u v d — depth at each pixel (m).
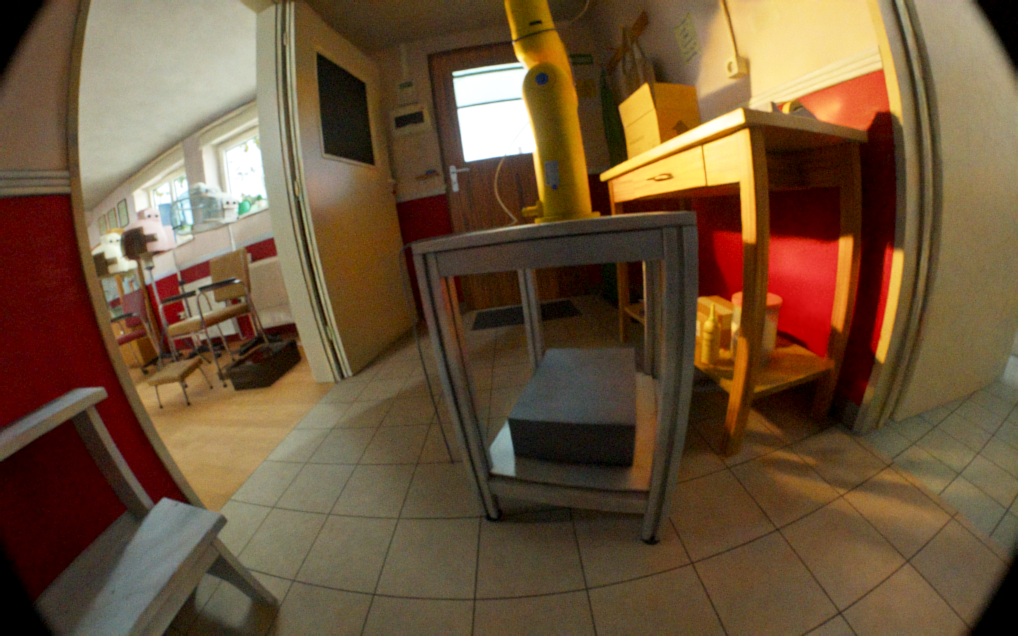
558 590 0.419
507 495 0.544
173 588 0.198
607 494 0.475
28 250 0.196
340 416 1.093
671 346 0.354
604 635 0.325
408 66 1.852
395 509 0.644
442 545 0.540
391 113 1.893
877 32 0.252
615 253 0.347
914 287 0.389
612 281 1.971
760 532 0.412
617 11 1.330
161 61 0.909
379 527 0.589
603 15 1.513
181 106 1.413
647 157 0.798
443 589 0.440
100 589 0.133
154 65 0.899
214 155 2.064
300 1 1.021
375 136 1.767
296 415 1.117
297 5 0.926
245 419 1.095
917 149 0.304
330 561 0.489
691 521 0.493
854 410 0.529
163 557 0.227
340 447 0.899
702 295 1.318
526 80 0.469
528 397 0.633
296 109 1.077
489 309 2.367
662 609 0.343
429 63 1.842
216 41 1.029
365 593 0.424
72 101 0.221
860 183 0.432
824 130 0.389
